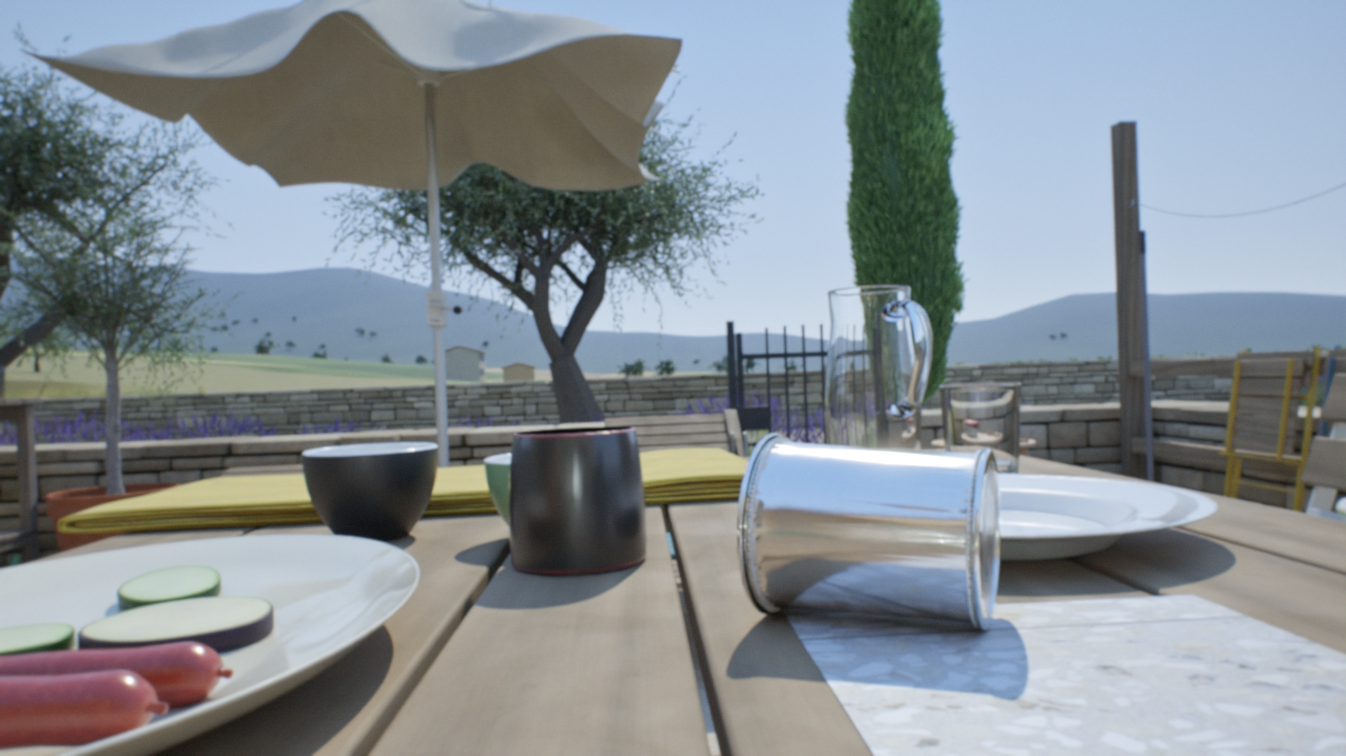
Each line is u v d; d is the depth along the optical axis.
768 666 0.350
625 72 2.971
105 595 0.461
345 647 0.301
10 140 8.051
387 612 0.349
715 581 0.496
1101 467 4.535
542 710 0.312
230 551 0.515
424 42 2.754
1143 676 0.321
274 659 0.356
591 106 3.630
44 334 9.298
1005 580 0.474
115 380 3.957
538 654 0.376
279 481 0.966
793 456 0.406
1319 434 3.047
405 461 0.647
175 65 2.612
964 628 0.388
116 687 0.264
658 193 8.199
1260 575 0.464
